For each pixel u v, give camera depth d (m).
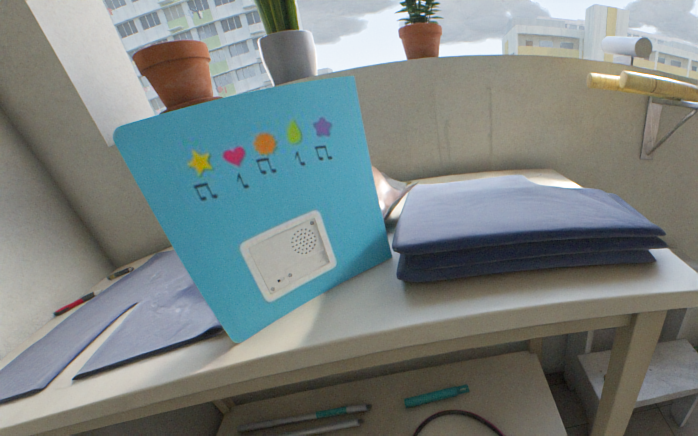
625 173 0.748
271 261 0.226
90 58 0.239
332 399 0.884
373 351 0.250
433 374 0.961
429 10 0.436
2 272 0.232
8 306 0.246
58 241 0.328
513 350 1.118
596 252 0.305
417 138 0.577
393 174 0.619
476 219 0.289
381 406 0.872
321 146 0.209
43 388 0.183
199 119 0.128
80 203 0.353
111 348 0.229
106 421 0.231
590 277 0.297
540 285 0.285
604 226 0.279
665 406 1.147
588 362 0.932
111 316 0.282
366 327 0.243
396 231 0.274
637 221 0.293
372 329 0.241
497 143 0.631
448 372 0.967
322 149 0.211
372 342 0.244
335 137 0.214
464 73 0.501
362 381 0.937
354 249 0.289
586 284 0.288
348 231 0.274
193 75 0.348
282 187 0.202
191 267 0.171
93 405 0.178
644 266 0.320
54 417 0.165
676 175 0.773
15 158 0.221
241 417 0.821
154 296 0.312
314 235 0.248
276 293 0.243
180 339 0.232
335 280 0.289
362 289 0.285
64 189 0.319
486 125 0.595
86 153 0.306
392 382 0.936
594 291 0.280
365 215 0.280
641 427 1.082
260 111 0.156
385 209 0.422
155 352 0.224
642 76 0.419
